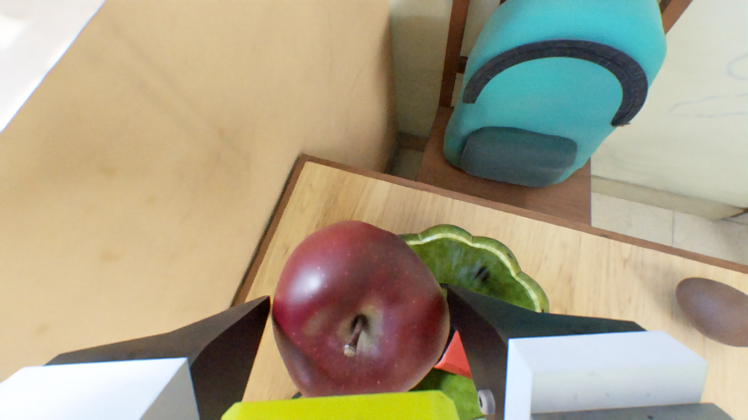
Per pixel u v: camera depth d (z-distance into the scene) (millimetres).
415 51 869
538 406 69
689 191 1042
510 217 440
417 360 120
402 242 140
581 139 590
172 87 276
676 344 73
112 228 258
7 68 199
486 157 685
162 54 260
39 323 225
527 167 678
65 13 212
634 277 398
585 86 490
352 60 637
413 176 1297
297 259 126
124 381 69
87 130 222
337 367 118
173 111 283
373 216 460
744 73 653
